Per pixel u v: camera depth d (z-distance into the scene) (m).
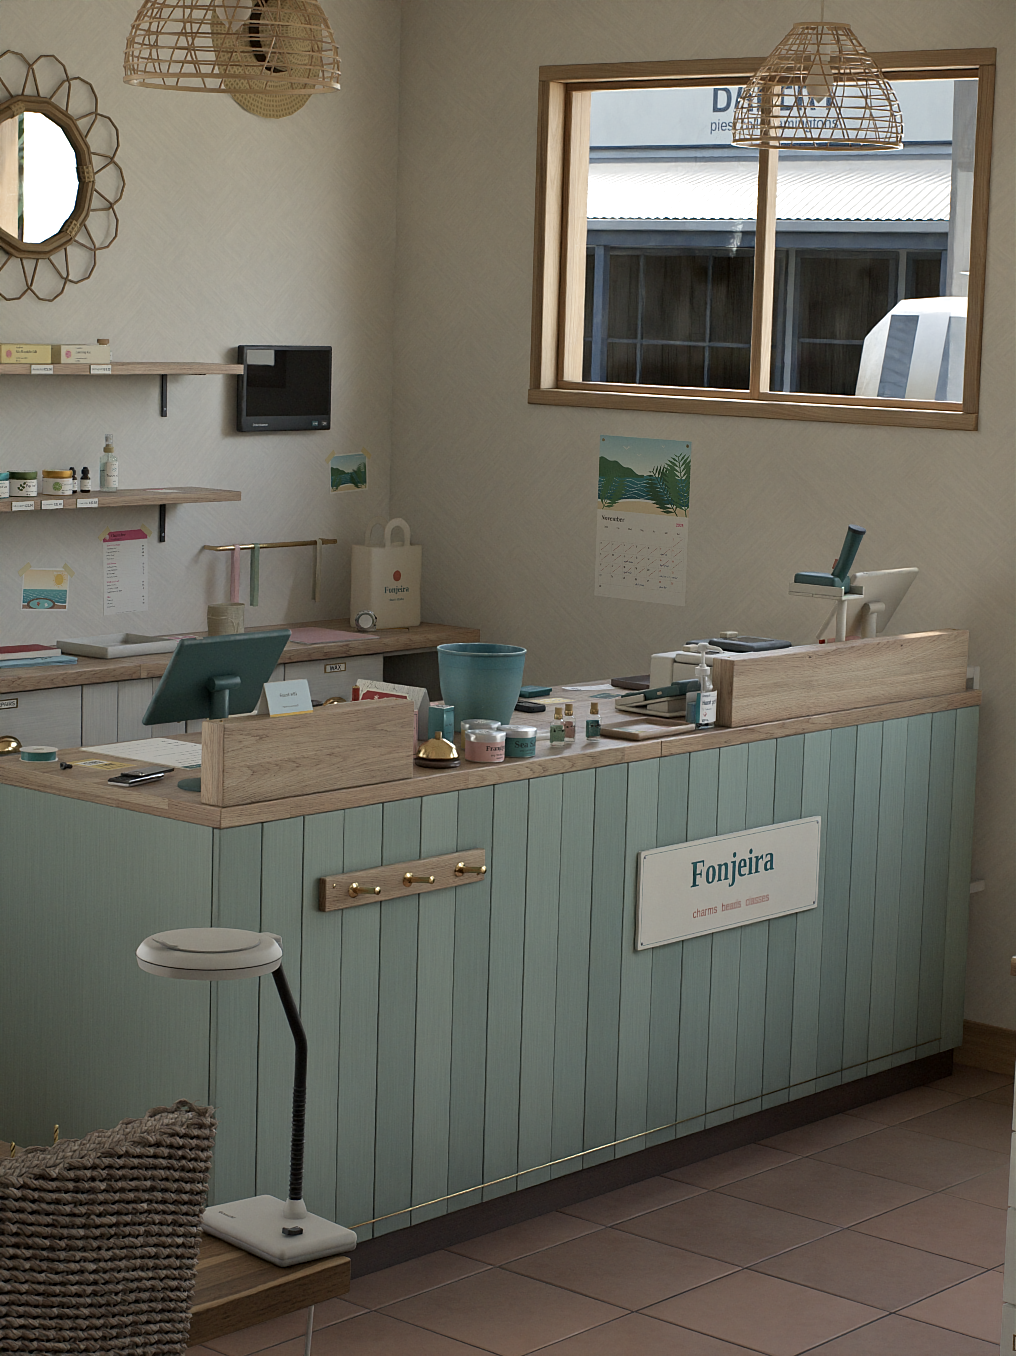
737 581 7.158
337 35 7.587
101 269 7.061
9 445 6.903
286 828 4.925
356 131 7.679
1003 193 6.569
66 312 6.992
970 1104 6.477
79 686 6.657
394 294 7.856
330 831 5.007
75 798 5.045
